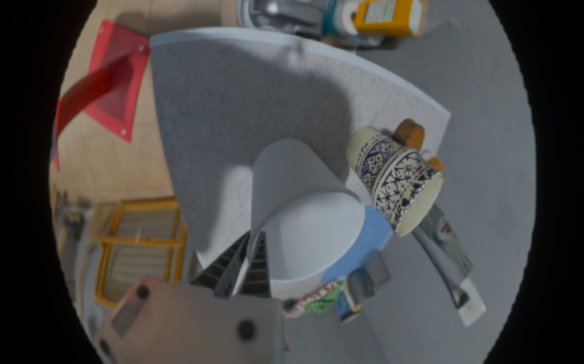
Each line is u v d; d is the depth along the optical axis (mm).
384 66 534
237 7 412
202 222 210
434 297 337
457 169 305
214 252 251
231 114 152
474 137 245
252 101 153
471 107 240
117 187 687
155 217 819
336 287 514
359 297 438
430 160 262
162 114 126
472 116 242
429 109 232
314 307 519
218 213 211
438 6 238
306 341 546
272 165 146
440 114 250
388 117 214
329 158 220
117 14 244
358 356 495
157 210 863
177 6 417
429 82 362
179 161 157
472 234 248
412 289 430
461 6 152
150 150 692
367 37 475
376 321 580
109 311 302
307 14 435
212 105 142
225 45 118
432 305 337
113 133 534
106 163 584
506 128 134
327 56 149
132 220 685
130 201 772
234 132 163
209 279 83
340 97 178
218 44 116
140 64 463
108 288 381
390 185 140
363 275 476
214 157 169
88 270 334
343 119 194
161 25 430
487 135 202
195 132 149
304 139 193
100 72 302
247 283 80
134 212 722
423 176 116
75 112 176
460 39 213
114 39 309
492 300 121
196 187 180
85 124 391
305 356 497
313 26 514
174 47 102
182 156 156
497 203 176
